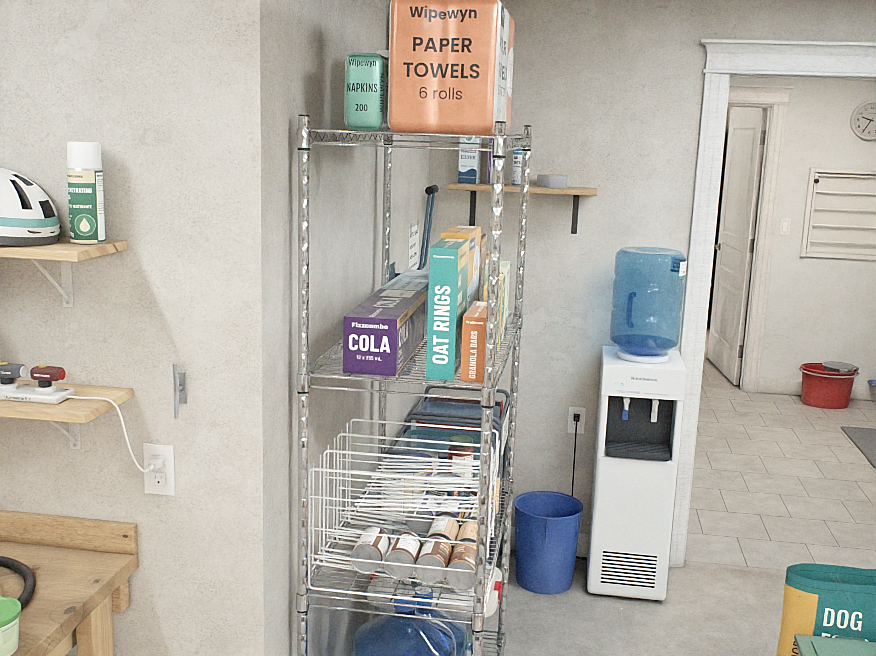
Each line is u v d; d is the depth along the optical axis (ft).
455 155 12.605
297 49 6.783
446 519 7.978
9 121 6.381
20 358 6.731
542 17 12.083
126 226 6.407
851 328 21.966
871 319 21.857
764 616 11.965
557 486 13.327
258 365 6.466
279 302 6.750
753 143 22.316
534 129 12.381
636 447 11.950
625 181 12.339
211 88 6.125
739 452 18.208
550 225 12.602
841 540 14.337
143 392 6.639
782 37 11.702
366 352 7.019
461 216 12.758
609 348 12.530
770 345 22.325
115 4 6.109
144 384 6.625
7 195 5.855
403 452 10.322
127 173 6.329
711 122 11.979
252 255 6.313
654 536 11.991
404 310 7.291
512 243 12.728
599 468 11.924
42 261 6.553
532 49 12.181
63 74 6.257
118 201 6.379
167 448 6.681
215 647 6.970
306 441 7.113
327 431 8.314
